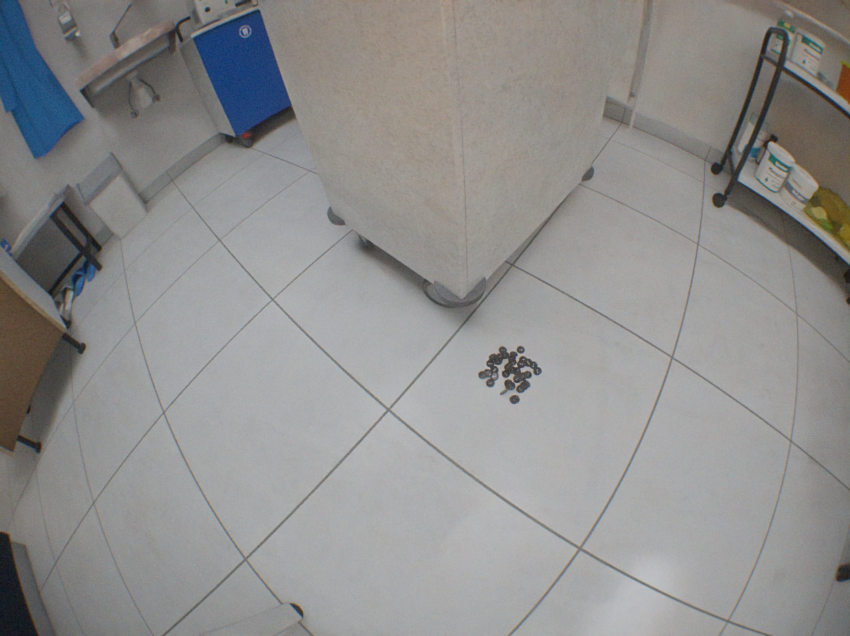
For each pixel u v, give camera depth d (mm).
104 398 655
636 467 463
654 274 702
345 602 384
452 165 340
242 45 1064
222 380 667
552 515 446
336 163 544
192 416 615
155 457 551
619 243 773
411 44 248
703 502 384
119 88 902
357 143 446
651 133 1131
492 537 440
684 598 282
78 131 821
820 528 207
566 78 407
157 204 1316
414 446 551
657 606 292
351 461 543
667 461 453
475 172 373
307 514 486
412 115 324
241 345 720
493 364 625
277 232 957
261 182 1180
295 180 1135
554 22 303
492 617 351
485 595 378
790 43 316
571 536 417
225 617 341
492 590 382
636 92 1050
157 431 592
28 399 481
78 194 980
